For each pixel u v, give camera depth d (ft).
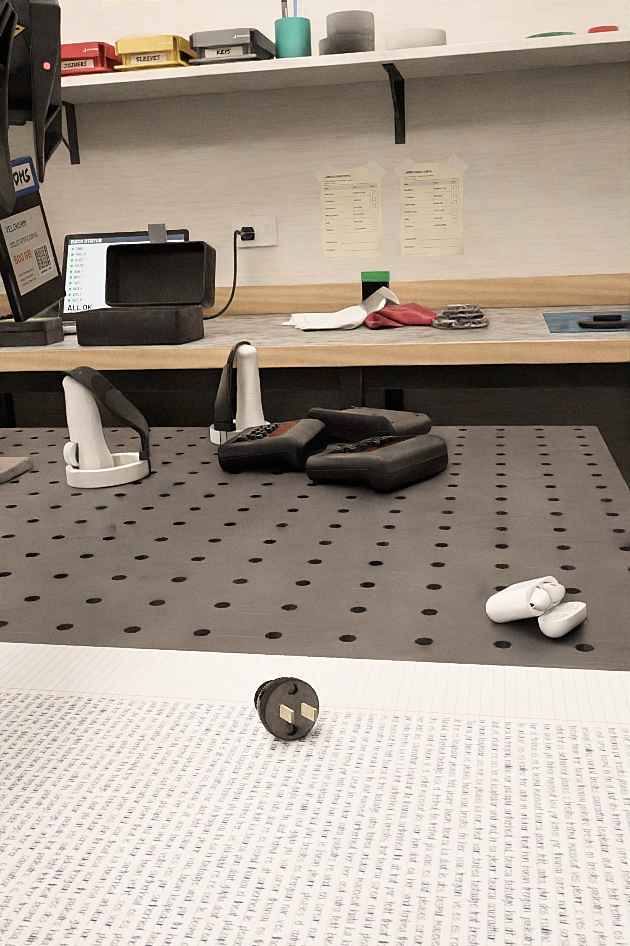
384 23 6.889
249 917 1.234
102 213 7.668
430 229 7.181
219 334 5.989
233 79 6.670
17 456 4.123
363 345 5.106
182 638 2.128
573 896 1.248
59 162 7.634
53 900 1.283
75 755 1.650
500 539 2.725
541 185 6.950
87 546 2.821
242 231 7.260
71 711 1.809
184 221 7.550
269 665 1.971
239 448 3.643
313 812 1.456
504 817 1.423
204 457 3.949
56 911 1.261
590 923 1.198
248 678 1.916
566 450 3.799
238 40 6.417
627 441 7.286
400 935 1.191
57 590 2.464
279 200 7.358
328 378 5.365
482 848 1.354
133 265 6.057
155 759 1.626
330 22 6.481
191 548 2.762
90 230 7.724
